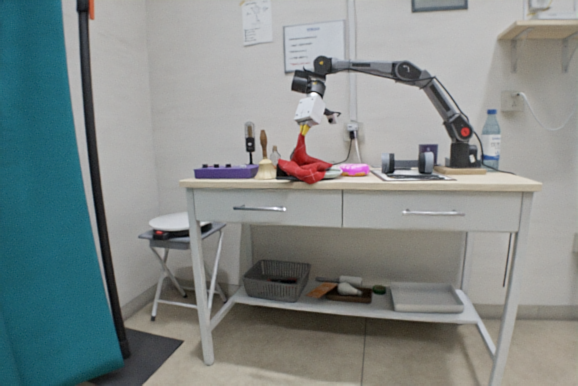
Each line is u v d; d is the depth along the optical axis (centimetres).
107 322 105.6
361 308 127.1
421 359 117.6
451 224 86.4
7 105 84.5
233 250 171.9
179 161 171.9
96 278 103.1
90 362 102.2
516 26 103.5
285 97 150.1
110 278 115.7
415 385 104.2
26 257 89.5
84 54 102.0
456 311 117.0
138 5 156.7
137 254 162.8
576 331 120.5
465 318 113.6
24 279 88.5
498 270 136.1
